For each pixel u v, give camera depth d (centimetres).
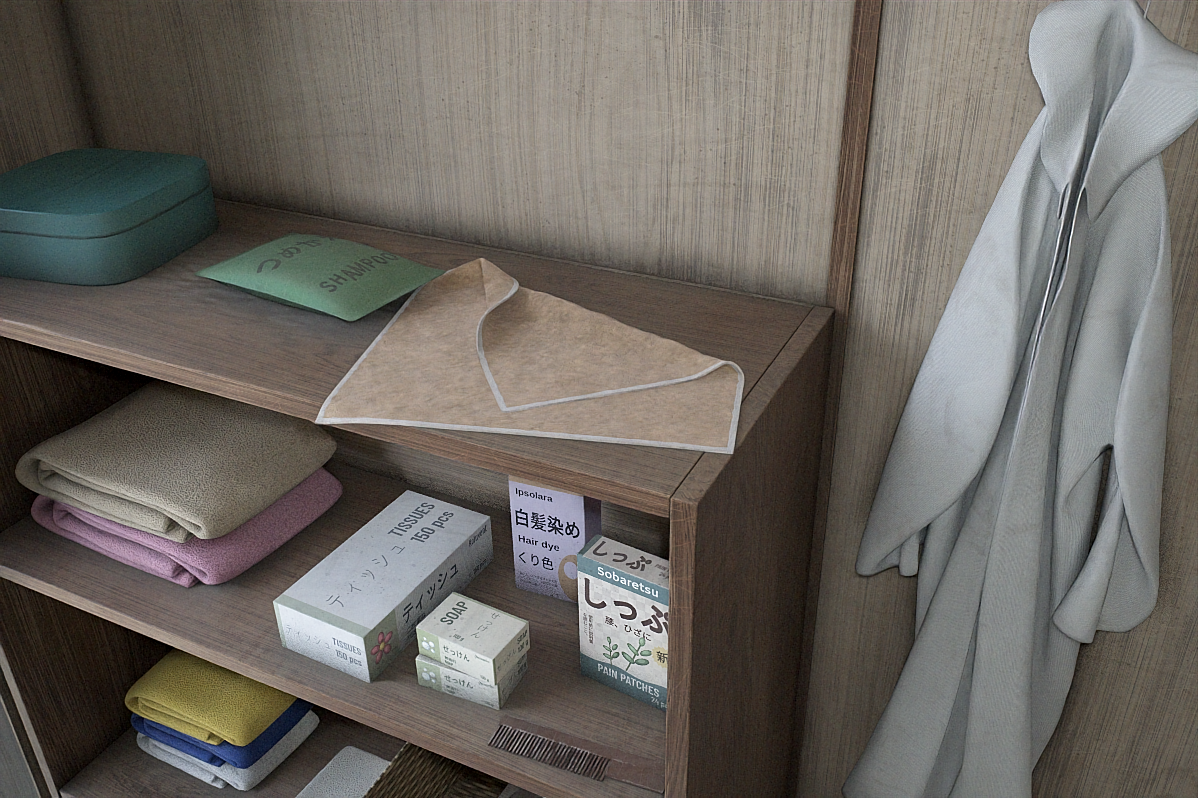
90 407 135.7
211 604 115.6
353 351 92.8
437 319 97.6
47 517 127.8
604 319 94.6
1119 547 93.2
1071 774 111.3
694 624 77.6
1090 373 83.3
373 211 119.5
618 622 99.2
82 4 125.3
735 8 91.3
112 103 130.5
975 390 86.1
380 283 98.1
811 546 112.0
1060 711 105.7
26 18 123.3
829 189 94.7
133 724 147.1
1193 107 71.9
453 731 99.4
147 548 120.8
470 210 113.4
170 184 110.0
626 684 102.4
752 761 107.3
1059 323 81.3
